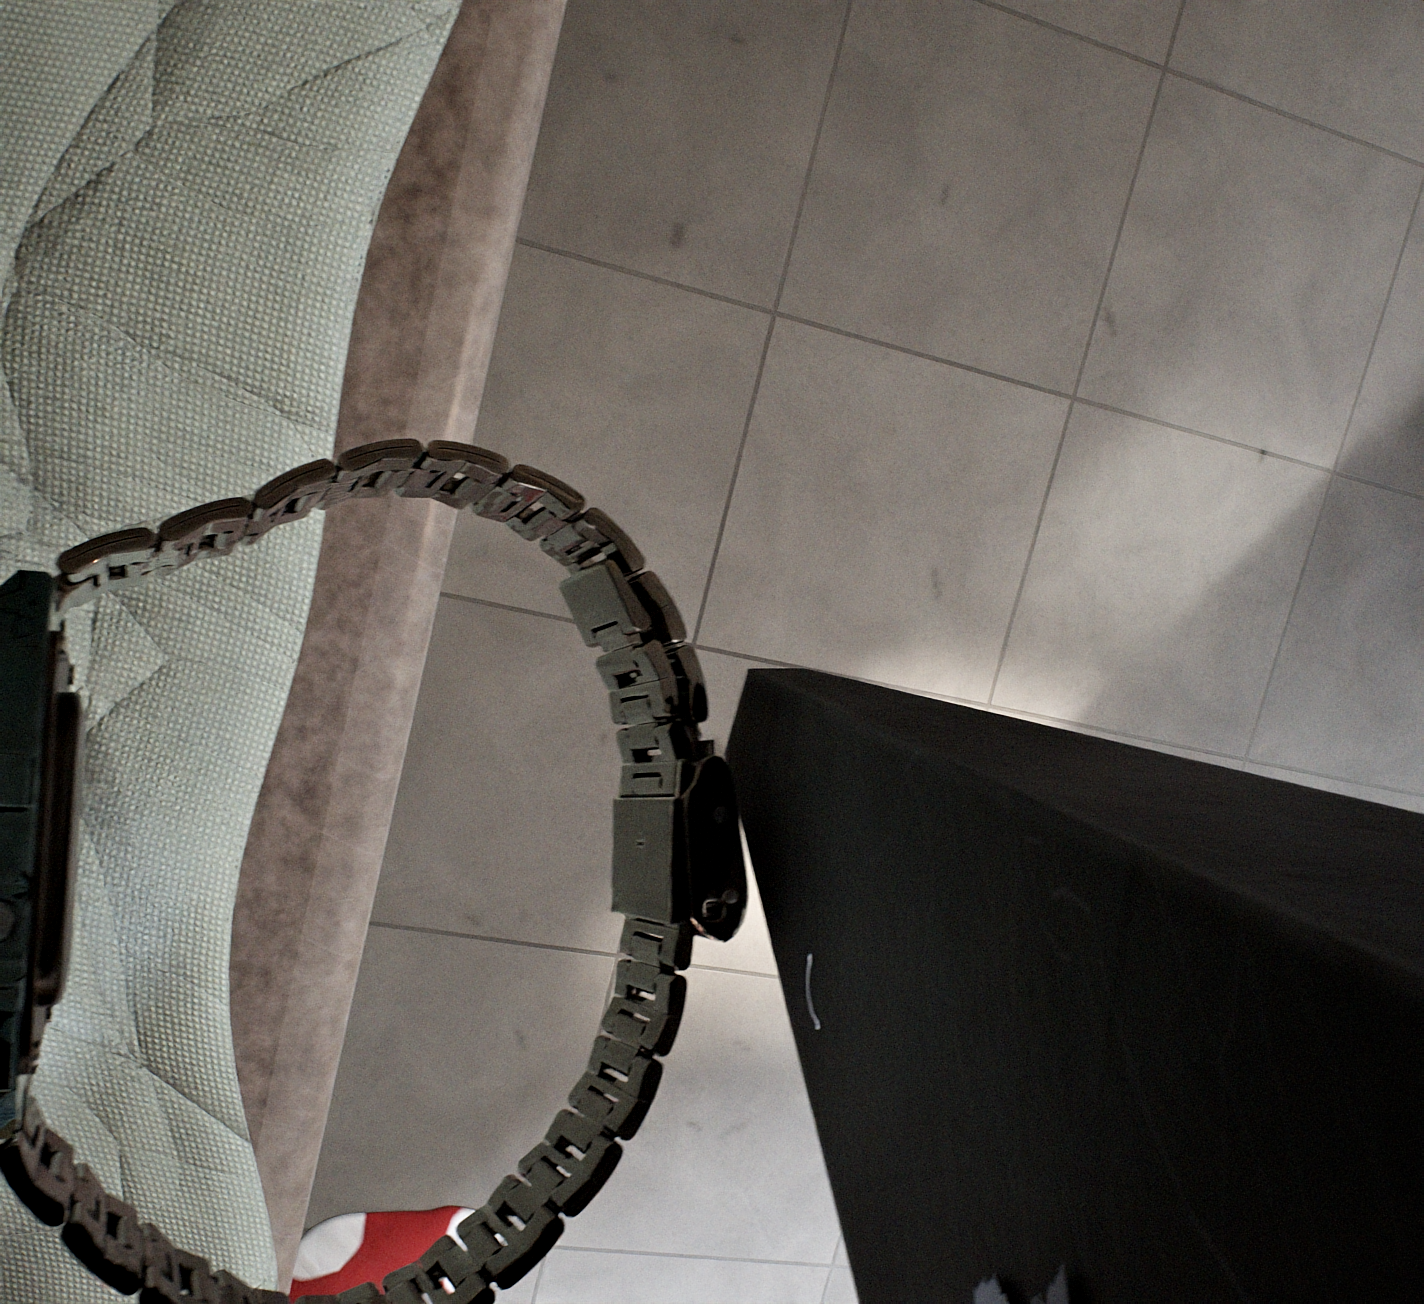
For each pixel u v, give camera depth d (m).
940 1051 0.073
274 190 0.240
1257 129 1.255
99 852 0.255
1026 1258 0.064
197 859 0.260
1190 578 1.333
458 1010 1.233
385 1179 1.249
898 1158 0.079
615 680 0.121
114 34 0.229
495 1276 0.102
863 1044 0.085
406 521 0.258
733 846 0.112
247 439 0.247
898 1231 0.079
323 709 0.262
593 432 1.159
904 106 1.169
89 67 0.229
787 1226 1.367
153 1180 0.271
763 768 0.106
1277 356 1.308
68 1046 0.261
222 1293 0.101
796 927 0.098
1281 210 1.278
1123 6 1.200
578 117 1.104
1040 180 1.213
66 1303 0.271
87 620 0.247
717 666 1.229
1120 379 1.271
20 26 0.226
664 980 0.111
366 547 0.257
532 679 1.189
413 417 0.255
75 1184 0.097
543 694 1.194
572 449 1.157
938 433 1.237
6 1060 0.081
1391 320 1.331
